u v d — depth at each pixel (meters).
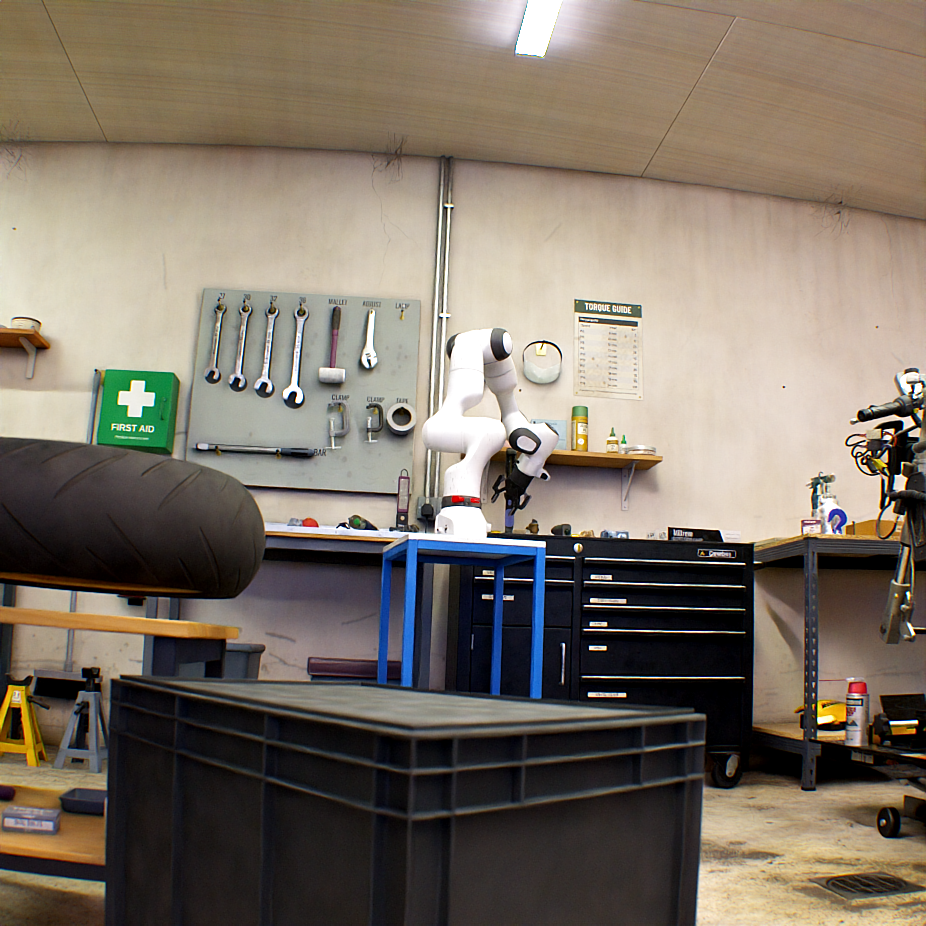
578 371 3.833
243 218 3.817
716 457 3.827
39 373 3.602
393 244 3.861
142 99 3.496
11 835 1.163
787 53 3.040
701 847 2.135
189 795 0.916
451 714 0.862
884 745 2.296
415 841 0.658
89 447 1.193
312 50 3.195
